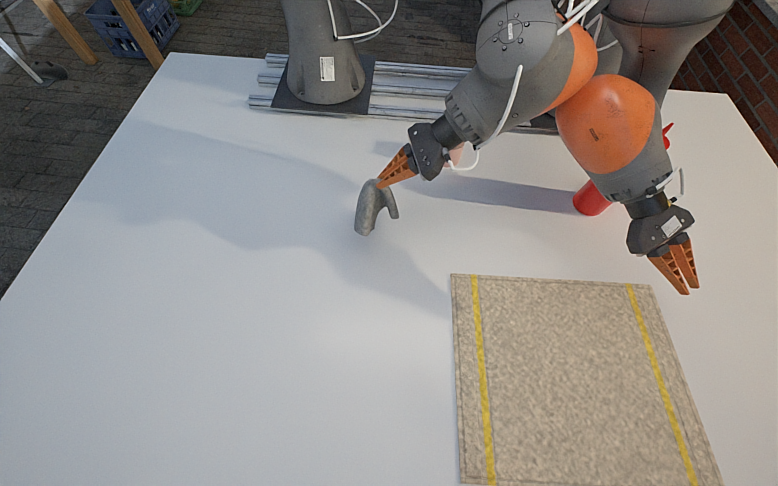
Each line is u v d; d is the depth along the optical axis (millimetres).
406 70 1051
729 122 1007
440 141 519
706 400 615
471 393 606
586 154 523
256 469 544
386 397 603
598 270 744
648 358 647
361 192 624
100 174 840
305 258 738
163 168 856
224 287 699
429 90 997
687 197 856
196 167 861
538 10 381
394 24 2872
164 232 762
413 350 646
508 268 740
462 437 571
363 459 555
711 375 638
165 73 1049
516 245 770
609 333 669
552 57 392
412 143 565
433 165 514
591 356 645
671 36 425
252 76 1054
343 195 829
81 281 697
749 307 710
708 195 862
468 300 696
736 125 1001
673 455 567
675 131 980
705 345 666
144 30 2230
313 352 639
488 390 610
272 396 599
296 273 720
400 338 657
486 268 739
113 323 656
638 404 605
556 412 595
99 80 2391
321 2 728
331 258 740
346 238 767
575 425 585
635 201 517
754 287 734
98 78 2401
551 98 433
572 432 580
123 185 825
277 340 648
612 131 483
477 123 473
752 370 645
